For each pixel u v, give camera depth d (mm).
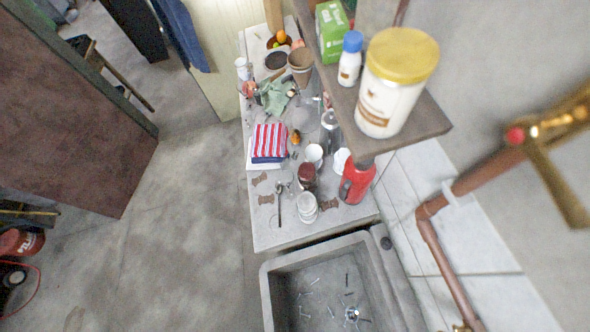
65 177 1467
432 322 552
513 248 285
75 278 1697
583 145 195
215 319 1432
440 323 514
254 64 1149
